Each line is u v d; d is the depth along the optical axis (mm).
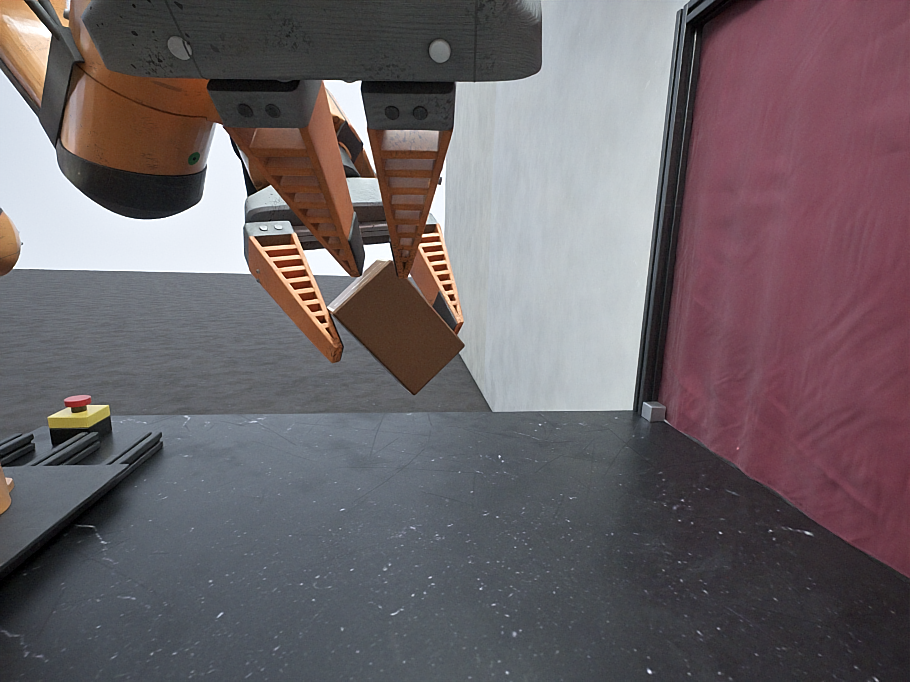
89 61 305
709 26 943
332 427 989
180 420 1004
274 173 168
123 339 5378
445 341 278
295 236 288
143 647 443
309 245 327
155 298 9215
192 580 532
